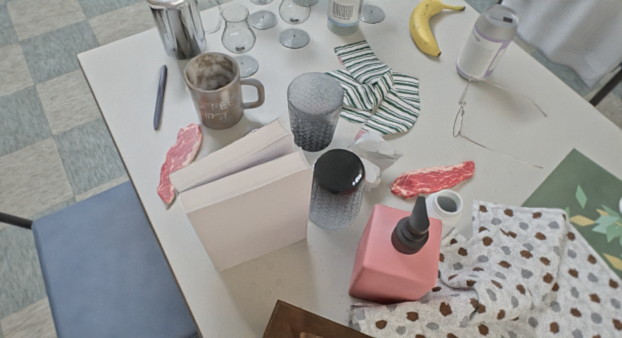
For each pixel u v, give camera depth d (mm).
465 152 638
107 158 1477
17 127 1535
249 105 637
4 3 1895
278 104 675
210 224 402
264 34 761
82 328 737
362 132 640
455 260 532
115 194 879
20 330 1170
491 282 476
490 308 450
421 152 635
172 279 789
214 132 642
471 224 575
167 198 569
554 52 982
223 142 632
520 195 602
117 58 718
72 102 1605
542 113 680
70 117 1567
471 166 613
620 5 834
